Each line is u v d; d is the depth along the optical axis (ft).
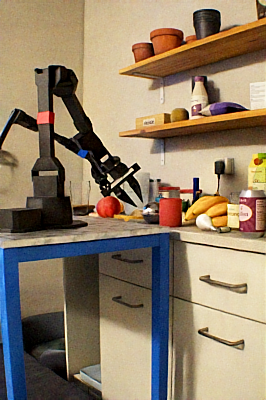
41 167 3.917
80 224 3.853
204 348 3.790
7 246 2.911
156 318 3.879
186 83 6.350
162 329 3.872
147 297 4.479
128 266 4.749
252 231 3.338
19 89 8.165
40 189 3.943
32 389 4.639
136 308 4.651
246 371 3.377
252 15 5.229
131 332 4.747
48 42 8.448
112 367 5.117
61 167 3.873
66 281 6.261
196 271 3.859
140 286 4.590
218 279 3.636
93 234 3.361
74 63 8.815
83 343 6.457
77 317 6.384
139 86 7.326
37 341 8.378
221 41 4.906
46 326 8.532
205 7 5.918
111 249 3.483
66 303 6.272
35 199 3.784
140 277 4.570
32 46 8.256
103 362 5.292
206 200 4.262
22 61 8.159
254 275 3.310
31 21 8.202
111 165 4.634
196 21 5.213
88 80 8.775
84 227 3.820
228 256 3.536
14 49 8.045
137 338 4.655
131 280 4.710
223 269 3.586
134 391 4.743
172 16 6.528
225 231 3.736
